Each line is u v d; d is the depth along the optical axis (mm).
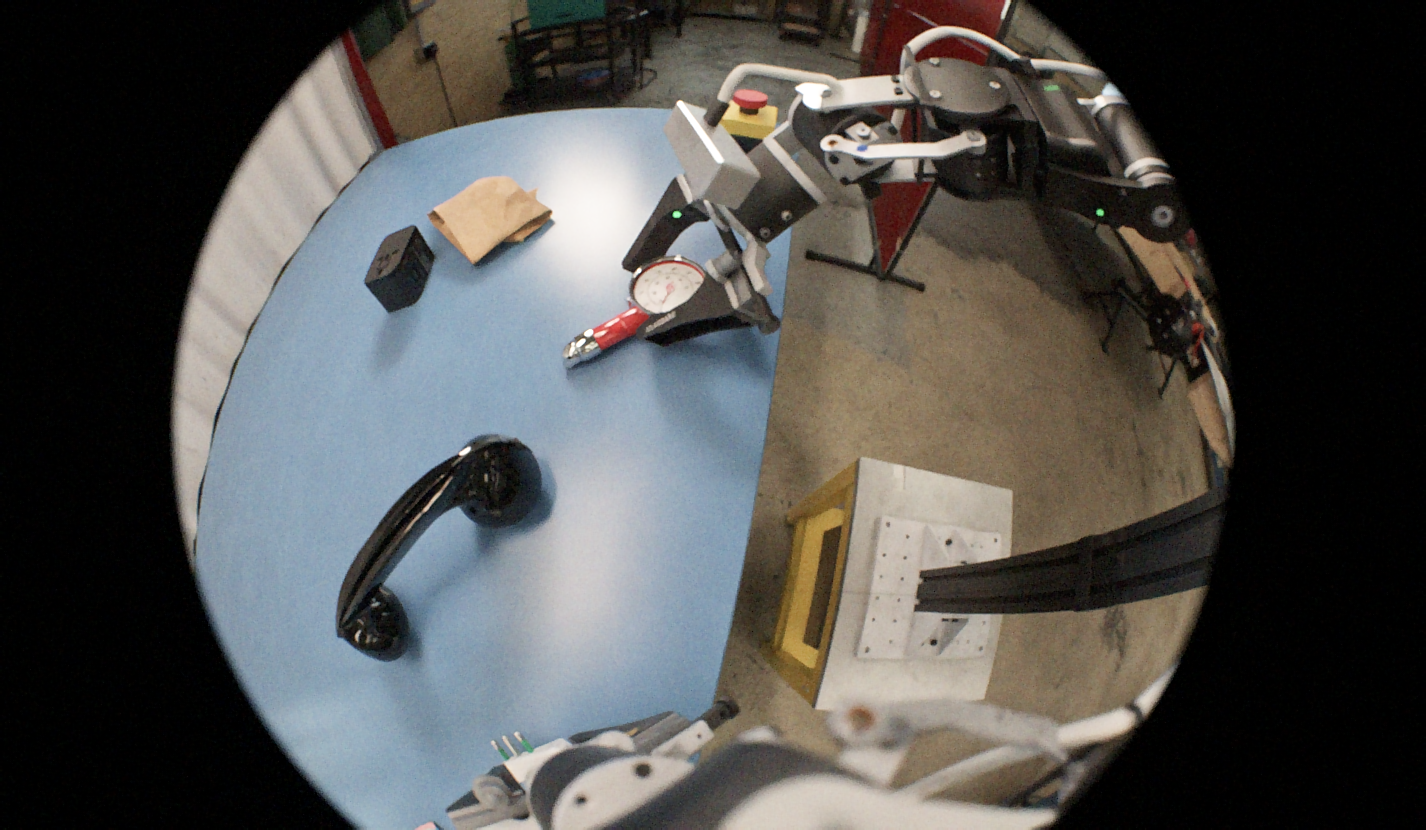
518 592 236
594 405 287
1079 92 1881
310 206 380
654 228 287
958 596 371
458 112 1442
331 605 208
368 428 271
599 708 210
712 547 255
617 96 1712
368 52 526
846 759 53
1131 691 619
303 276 352
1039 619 859
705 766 58
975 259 1406
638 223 358
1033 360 1224
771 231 231
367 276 272
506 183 341
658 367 300
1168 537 103
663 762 83
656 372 298
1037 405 1148
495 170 405
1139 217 84
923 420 1099
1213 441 475
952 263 1373
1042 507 1003
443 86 1140
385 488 254
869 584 484
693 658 227
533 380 293
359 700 178
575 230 354
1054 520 986
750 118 366
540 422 281
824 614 672
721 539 257
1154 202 64
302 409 274
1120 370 1286
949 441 1078
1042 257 1518
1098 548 185
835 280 1275
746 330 315
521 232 341
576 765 83
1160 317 693
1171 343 651
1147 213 75
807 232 1359
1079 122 77
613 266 336
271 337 311
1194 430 1226
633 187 381
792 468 1033
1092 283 1539
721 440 281
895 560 488
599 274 332
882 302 1254
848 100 154
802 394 1111
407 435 272
